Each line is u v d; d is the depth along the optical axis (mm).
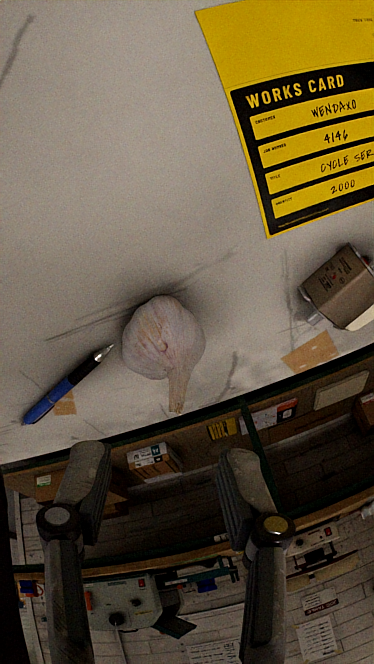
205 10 114
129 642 1650
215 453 2092
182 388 220
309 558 1469
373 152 186
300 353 339
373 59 137
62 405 319
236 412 1735
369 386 1931
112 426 367
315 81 148
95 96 140
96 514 90
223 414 1748
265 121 165
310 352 342
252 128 167
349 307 251
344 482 1982
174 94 147
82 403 323
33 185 167
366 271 226
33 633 1744
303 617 1525
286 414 1860
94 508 90
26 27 104
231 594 1748
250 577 76
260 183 194
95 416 345
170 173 180
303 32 126
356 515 1827
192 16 117
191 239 216
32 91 130
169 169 178
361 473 1977
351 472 2005
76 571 67
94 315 245
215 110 157
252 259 238
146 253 217
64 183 171
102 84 136
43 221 184
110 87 138
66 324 246
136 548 2078
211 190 193
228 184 192
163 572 1829
